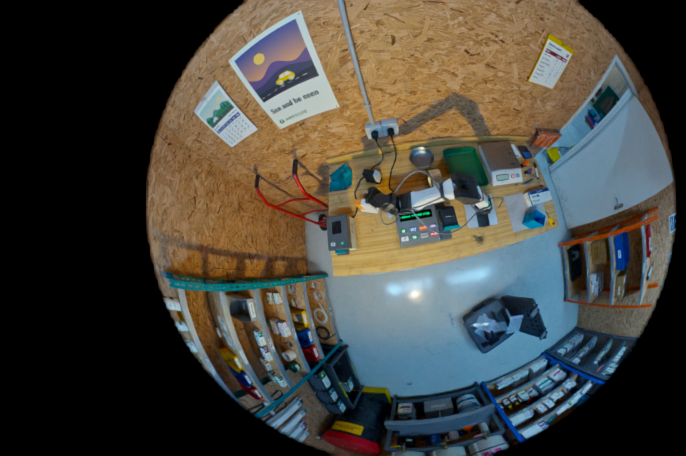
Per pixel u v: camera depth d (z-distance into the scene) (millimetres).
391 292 1554
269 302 765
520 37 296
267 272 981
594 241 1088
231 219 705
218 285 329
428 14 266
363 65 445
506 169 897
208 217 476
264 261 985
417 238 804
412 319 1456
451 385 1108
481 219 846
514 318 1213
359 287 1570
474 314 1315
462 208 889
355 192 923
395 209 657
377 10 233
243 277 693
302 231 1710
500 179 906
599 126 824
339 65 416
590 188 1188
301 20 174
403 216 814
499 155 926
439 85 593
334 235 733
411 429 405
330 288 1558
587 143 1111
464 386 1082
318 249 1696
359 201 778
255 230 960
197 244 337
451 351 1305
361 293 1549
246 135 506
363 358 1279
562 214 1753
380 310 1490
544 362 904
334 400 591
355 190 925
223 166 598
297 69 359
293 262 1400
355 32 301
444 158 964
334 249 712
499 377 1075
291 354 631
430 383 1140
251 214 939
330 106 591
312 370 670
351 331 1399
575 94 505
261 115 469
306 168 990
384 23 289
